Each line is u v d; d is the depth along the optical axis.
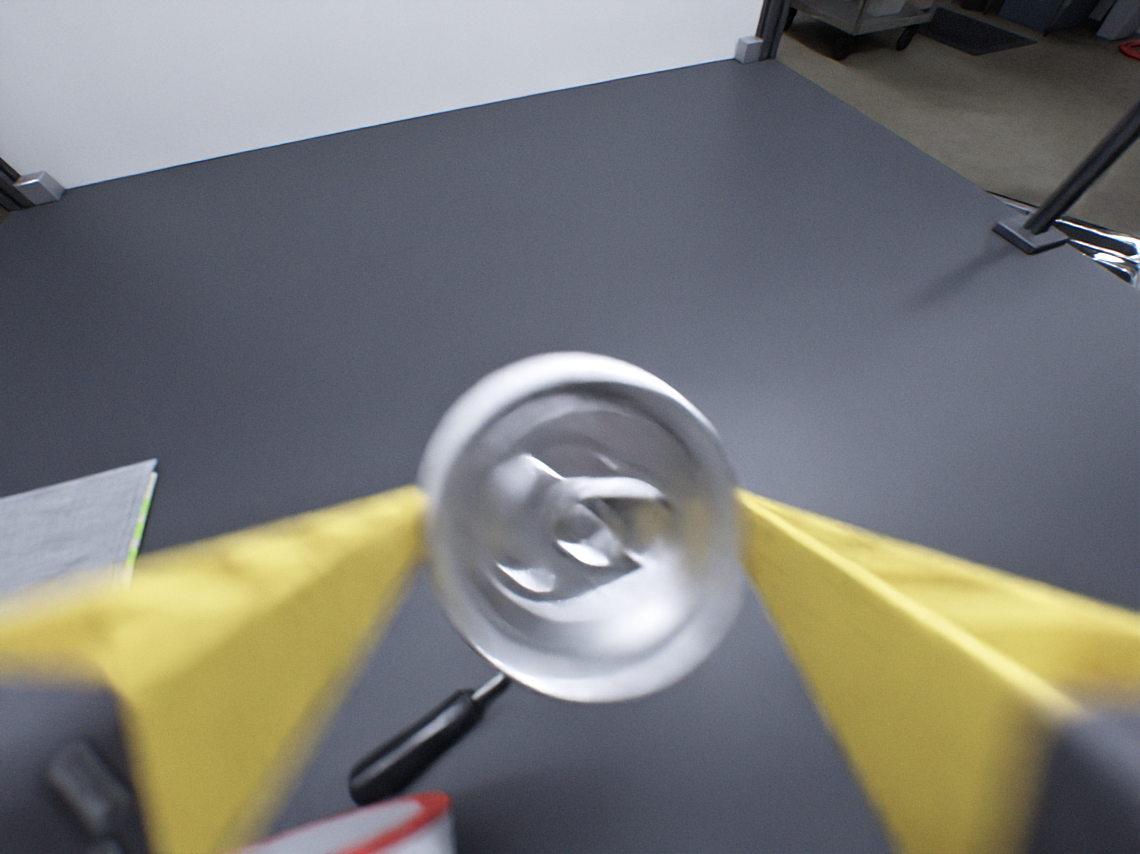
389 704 0.303
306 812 0.272
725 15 0.843
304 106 0.753
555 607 0.074
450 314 0.518
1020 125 2.218
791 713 0.290
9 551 0.373
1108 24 2.787
